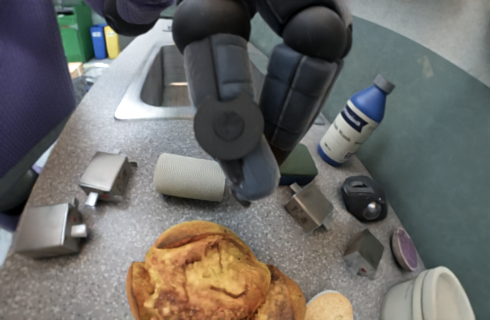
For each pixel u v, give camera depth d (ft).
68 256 0.308
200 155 0.780
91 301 0.269
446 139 0.663
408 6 0.678
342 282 0.565
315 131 1.288
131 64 1.155
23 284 0.197
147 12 0.458
